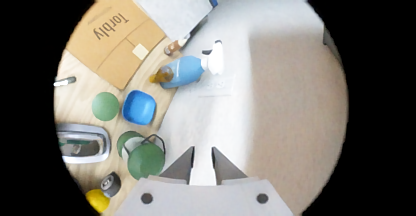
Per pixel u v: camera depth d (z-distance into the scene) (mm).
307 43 195
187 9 536
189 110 333
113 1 159
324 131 103
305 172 97
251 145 181
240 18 565
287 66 213
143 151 177
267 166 144
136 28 260
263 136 176
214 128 249
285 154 135
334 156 69
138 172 158
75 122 141
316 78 149
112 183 167
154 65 347
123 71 251
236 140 204
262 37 329
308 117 136
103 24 166
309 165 98
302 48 202
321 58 150
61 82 100
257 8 551
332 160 69
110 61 213
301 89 167
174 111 376
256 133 187
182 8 498
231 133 218
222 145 215
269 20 371
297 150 125
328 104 113
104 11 150
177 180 62
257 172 148
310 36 194
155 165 188
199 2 646
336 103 99
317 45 168
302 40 211
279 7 403
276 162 138
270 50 273
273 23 340
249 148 180
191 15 573
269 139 167
